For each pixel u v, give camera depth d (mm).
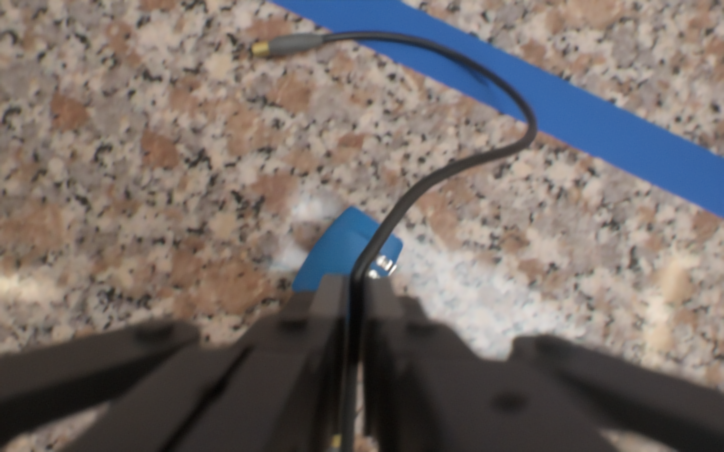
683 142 178
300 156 165
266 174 163
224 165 162
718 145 180
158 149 161
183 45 164
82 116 159
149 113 161
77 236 156
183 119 162
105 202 158
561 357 53
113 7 163
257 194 162
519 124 173
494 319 166
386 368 56
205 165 162
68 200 157
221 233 160
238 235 161
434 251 166
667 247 174
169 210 159
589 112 176
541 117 174
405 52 171
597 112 176
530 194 171
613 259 172
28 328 152
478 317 166
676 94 180
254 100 165
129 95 161
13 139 157
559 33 177
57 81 159
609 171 175
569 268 170
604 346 169
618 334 170
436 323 60
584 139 175
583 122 175
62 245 155
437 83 171
